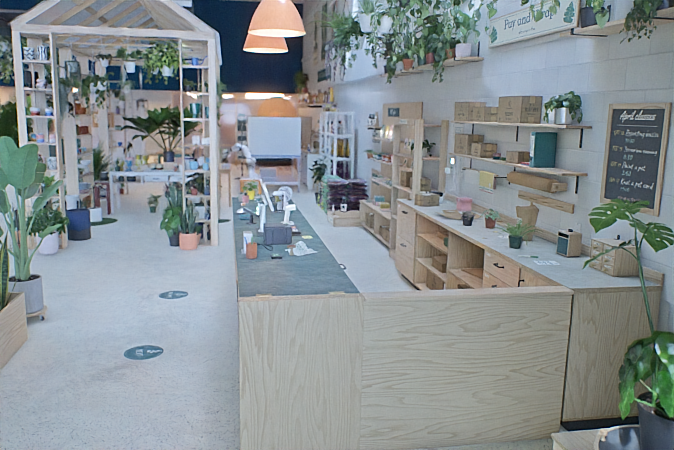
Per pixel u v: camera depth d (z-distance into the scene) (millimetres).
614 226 3974
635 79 3754
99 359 4524
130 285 6438
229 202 11818
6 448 3321
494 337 3358
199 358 4580
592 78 4194
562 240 4213
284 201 6014
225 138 21352
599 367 3550
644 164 3665
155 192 13704
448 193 6943
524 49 5142
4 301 4533
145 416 3698
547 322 3401
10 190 13540
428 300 3248
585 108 4279
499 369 3399
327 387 3233
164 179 10792
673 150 3442
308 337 3164
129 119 11035
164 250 8073
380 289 6482
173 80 19268
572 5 4357
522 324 3375
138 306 5758
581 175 4247
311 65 17871
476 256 5447
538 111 4853
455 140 6204
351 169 11660
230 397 3966
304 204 12374
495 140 5715
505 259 4211
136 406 3820
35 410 3744
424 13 4315
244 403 3165
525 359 3418
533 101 4827
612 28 3704
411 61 7848
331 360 3210
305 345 3169
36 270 6953
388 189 9437
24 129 7699
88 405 3820
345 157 11792
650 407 2631
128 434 3490
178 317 5476
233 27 19309
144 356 4595
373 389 3283
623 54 3864
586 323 3482
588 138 4248
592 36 4083
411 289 6506
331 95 13579
